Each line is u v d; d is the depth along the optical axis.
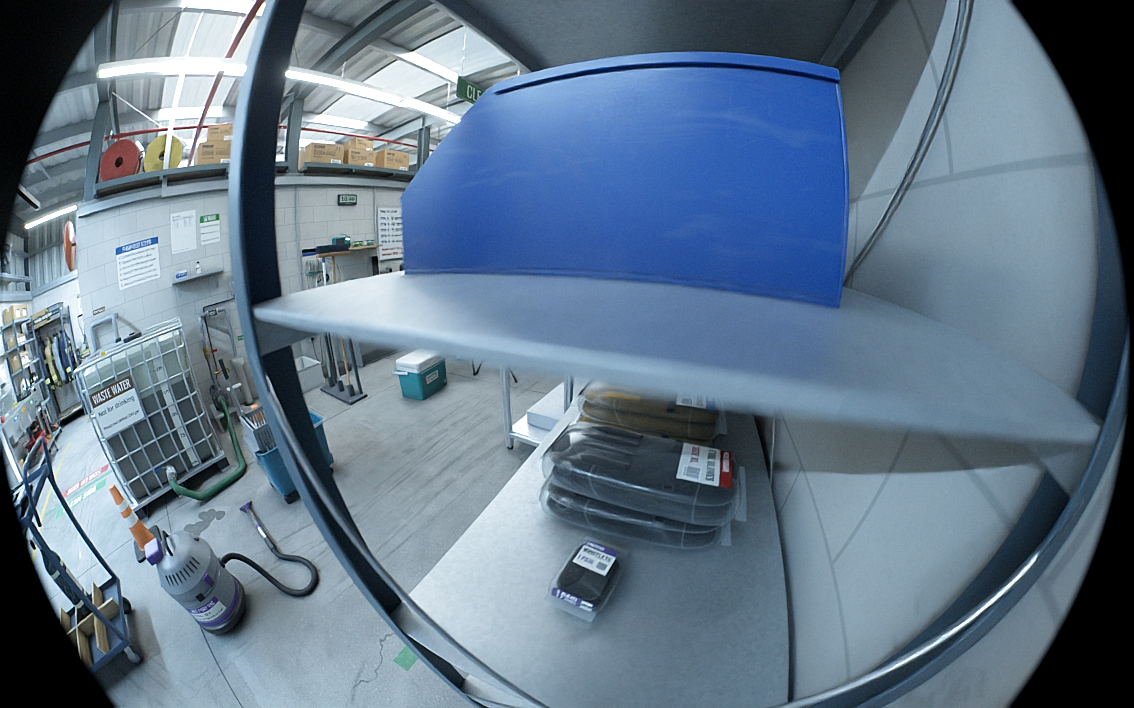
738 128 0.118
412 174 4.053
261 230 0.147
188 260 1.566
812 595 0.239
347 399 2.614
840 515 0.251
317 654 0.627
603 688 0.213
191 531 0.835
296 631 0.680
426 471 1.844
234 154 0.103
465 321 0.082
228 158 1.621
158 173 0.916
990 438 0.069
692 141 0.130
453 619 0.289
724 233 0.139
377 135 4.565
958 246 0.106
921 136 0.111
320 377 2.907
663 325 0.078
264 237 0.151
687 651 0.244
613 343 0.064
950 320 0.124
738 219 0.134
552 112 0.153
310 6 1.096
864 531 0.194
